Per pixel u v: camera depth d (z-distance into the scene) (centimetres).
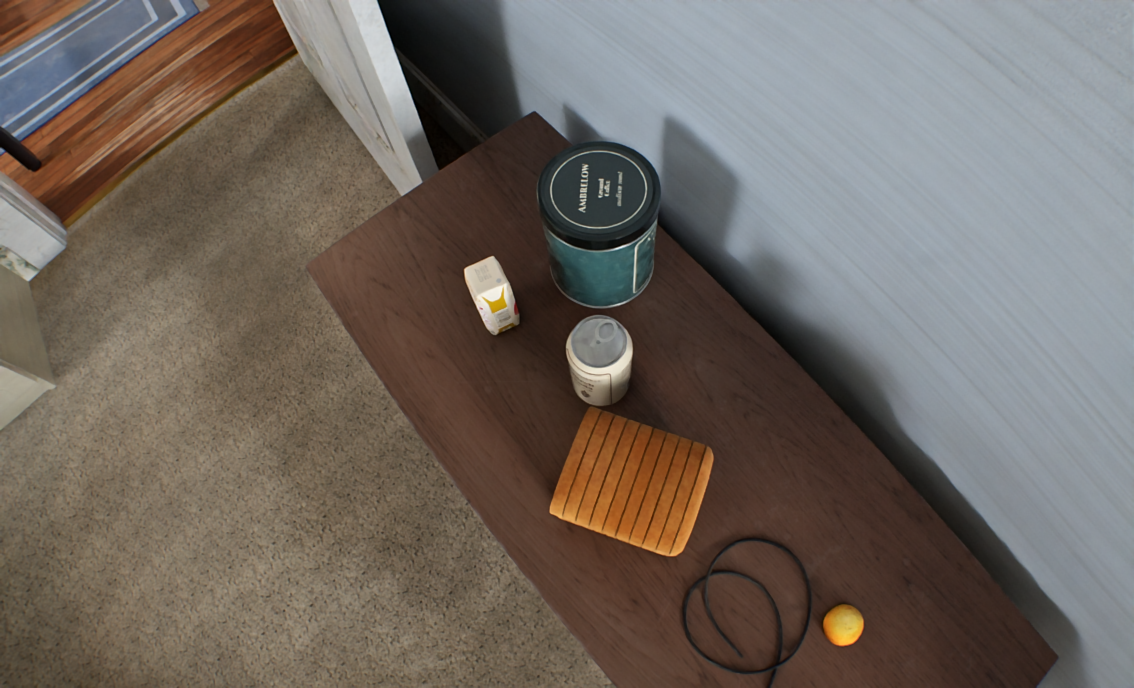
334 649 108.8
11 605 111.5
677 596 65.0
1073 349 42.4
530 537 68.2
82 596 112.3
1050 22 29.4
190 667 106.8
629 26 67.1
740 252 80.0
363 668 107.4
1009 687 57.7
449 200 85.7
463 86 126.7
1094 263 36.5
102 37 188.0
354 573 114.6
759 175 66.2
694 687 61.1
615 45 72.0
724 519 68.0
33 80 182.3
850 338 70.8
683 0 56.8
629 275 72.7
